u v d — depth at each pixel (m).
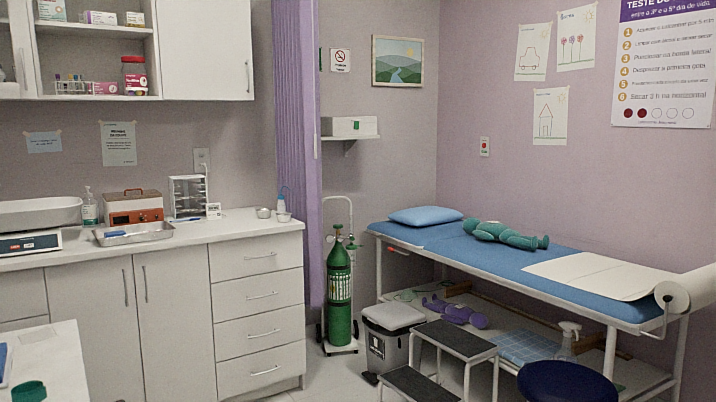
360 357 2.853
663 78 2.120
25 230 1.929
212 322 2.197
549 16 2.560
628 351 2.385
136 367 2.039
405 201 3.334
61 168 2.245
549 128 2.629
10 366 1.061
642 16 2.167
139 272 1.989
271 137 2.757
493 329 2.595
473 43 3.023
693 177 2.065
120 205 2.197
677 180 2.119
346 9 2.883
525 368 1.757
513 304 2.968
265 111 2.716
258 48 2.642
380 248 3.043
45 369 1.073
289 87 2.488
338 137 2.710
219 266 2.162
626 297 1.815
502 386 2.544
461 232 2.859
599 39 2.347
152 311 2.039
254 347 2.313
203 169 2.572
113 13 2.055
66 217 1.948
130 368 2.027
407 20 3.120
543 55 2.613
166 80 2.164
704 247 2.057
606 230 2.416
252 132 2.695
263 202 2.791
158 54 2.131
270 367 2.374
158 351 2.077
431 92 3.310
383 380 2.248
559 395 1.583
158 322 2.059
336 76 2.915
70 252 1.865
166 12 2.122
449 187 3.340
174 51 2.163
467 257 2.391
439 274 3.523
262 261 2.268
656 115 2.160
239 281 2.223
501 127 2.906
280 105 2.602
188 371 2.160
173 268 2.058
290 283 2.363
